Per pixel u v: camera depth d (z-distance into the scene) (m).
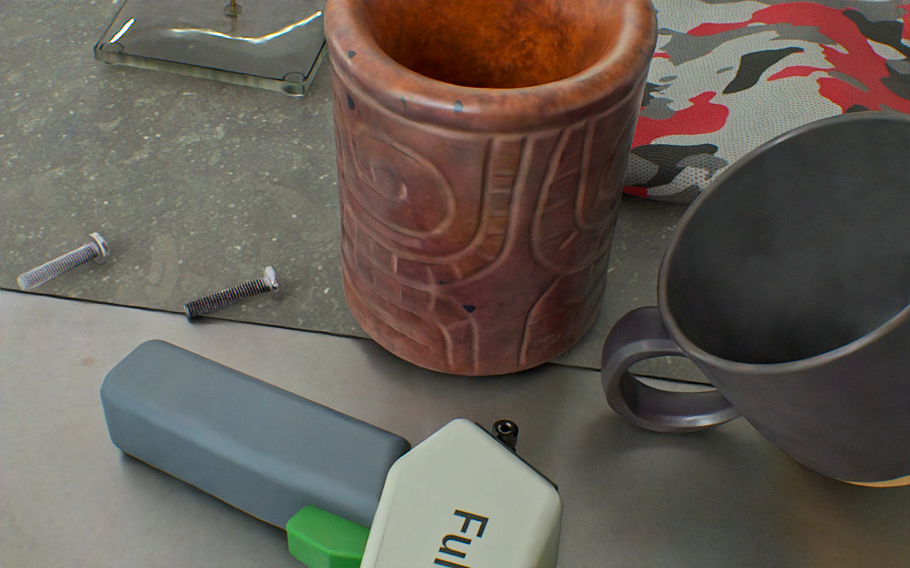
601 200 0.480
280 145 0.602
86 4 0.664
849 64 0.625
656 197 0.580
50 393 0.511
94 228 0.565
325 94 0.626
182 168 0.591
